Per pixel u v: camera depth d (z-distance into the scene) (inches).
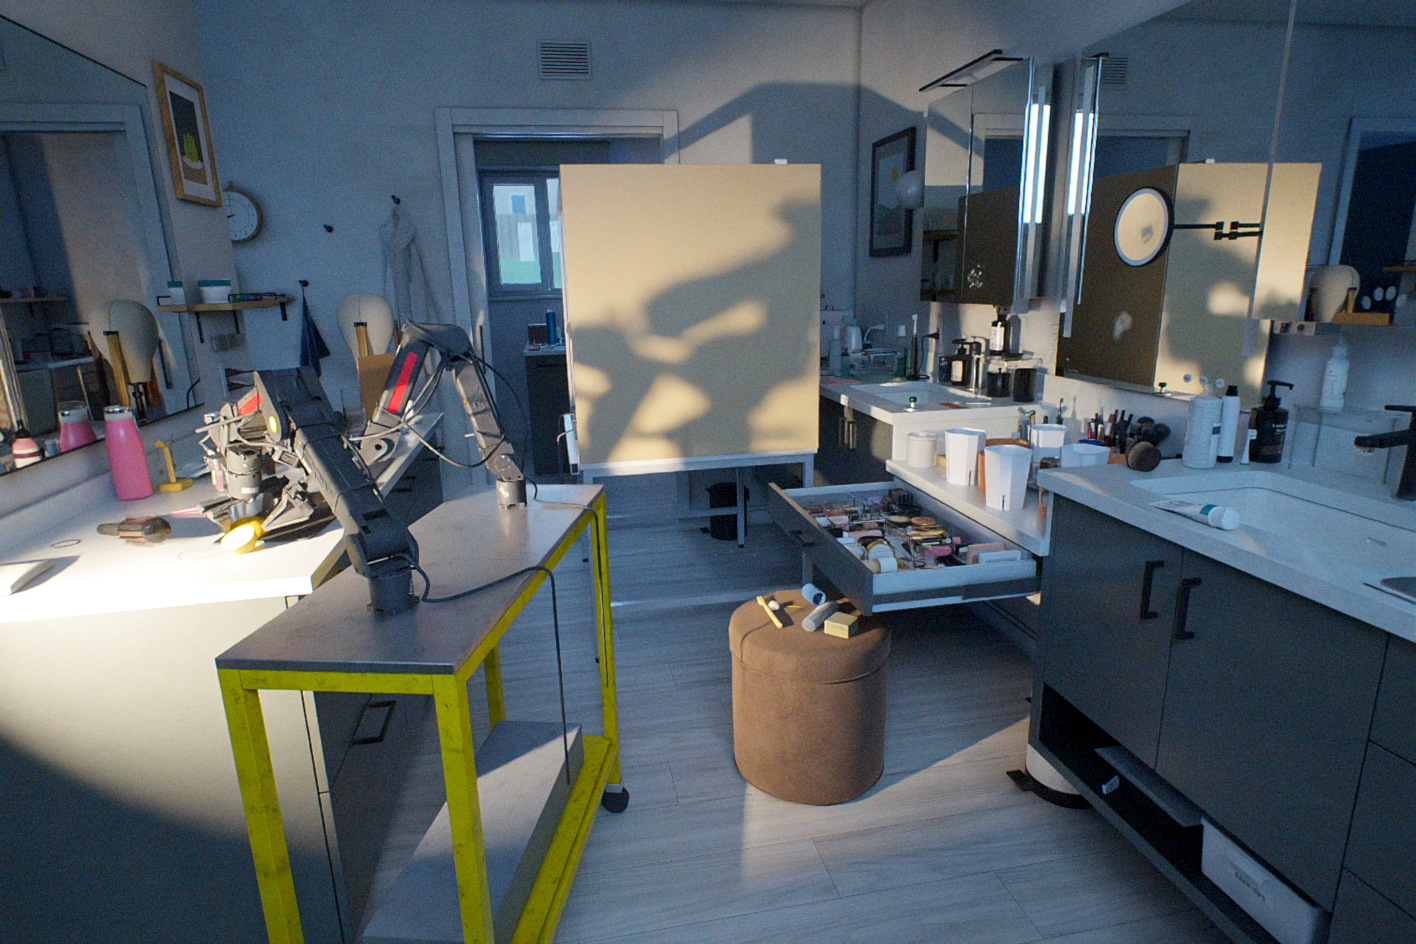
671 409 102.88
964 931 63.74
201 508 56.25
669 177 96.02
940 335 127.06
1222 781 50.45
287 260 140.89
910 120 132.47
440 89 139.10
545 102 142.79
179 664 51.90
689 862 72.09
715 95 148.00
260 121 135.07
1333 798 43.04
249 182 136.90
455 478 155.63
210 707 52.96
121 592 50.37
